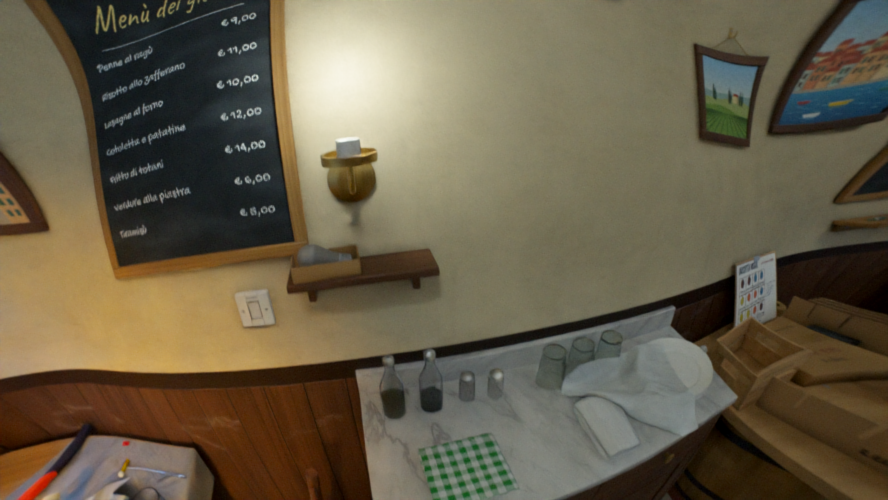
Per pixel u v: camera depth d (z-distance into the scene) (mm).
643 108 825
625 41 748
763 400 805
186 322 839
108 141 619
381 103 735
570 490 655
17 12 506
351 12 650
